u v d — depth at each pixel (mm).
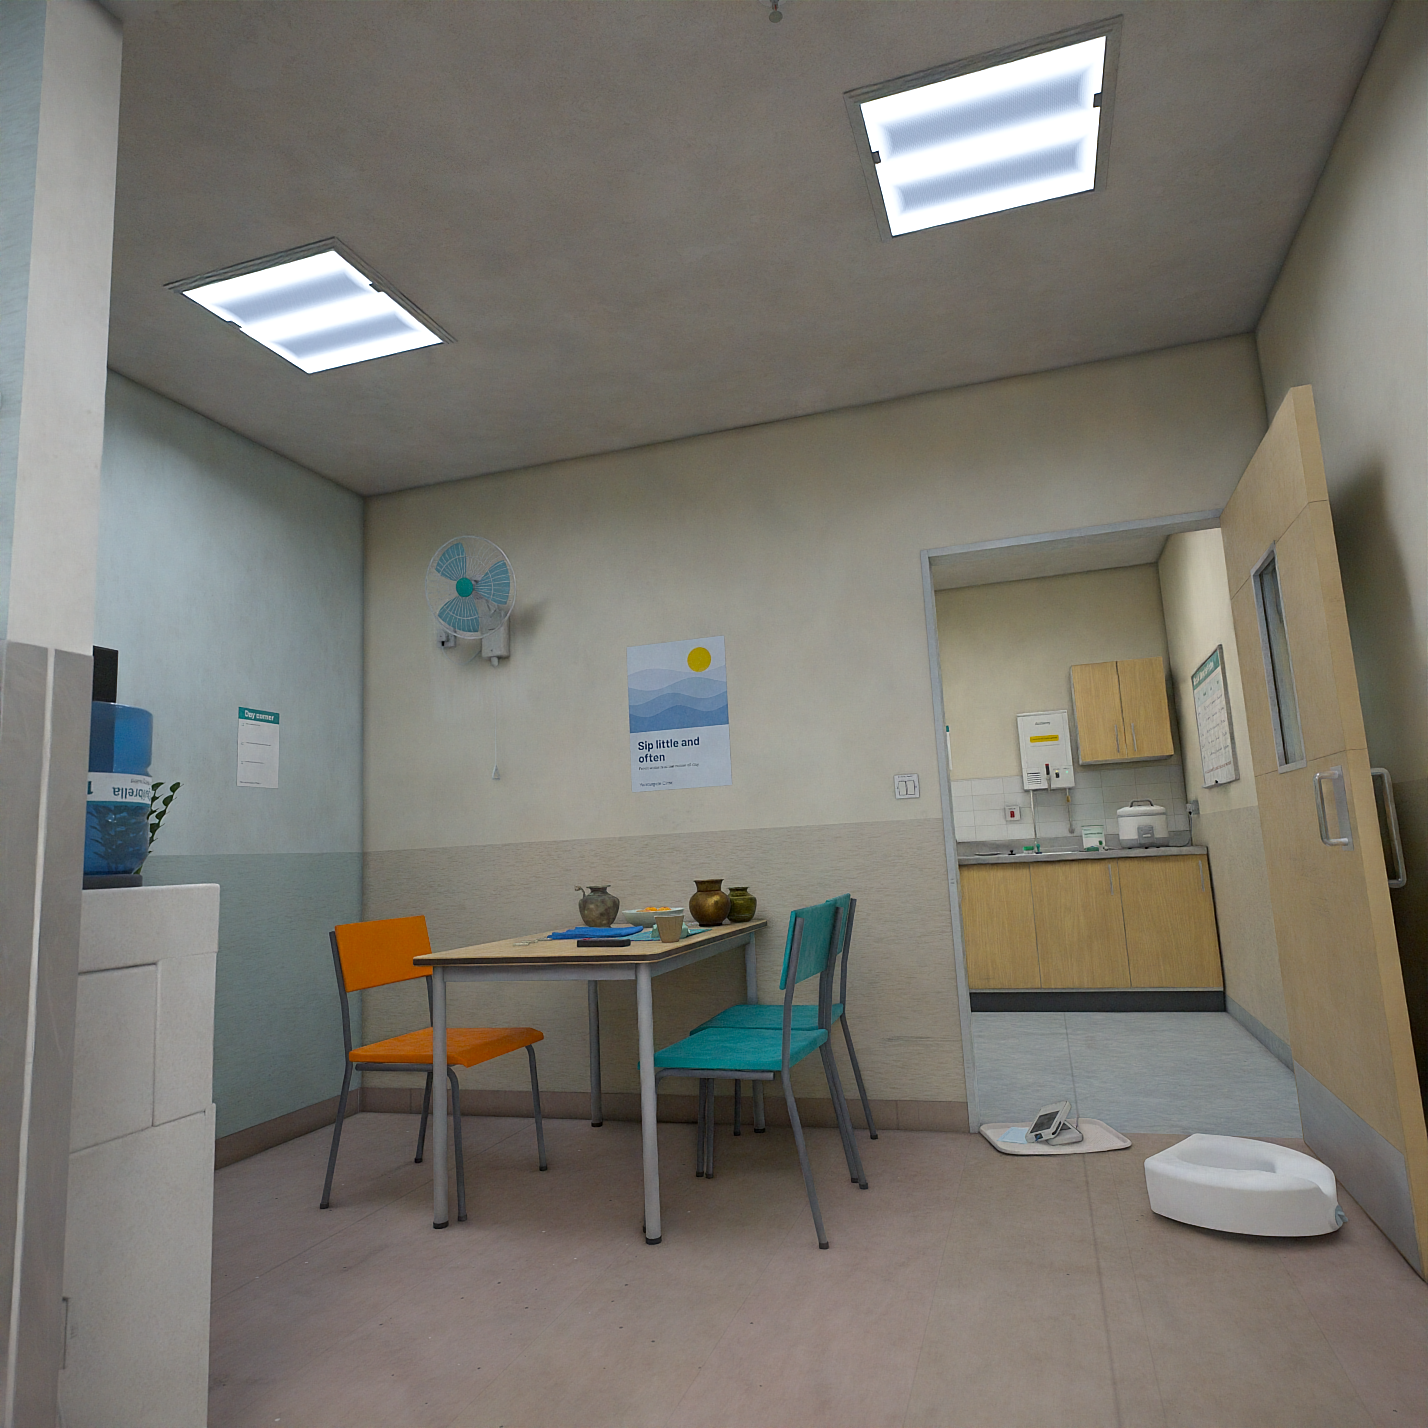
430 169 2447
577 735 4059
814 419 3921
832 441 3885
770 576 3891
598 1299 2245
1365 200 2353
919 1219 2627
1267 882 4116
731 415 3899
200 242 2680
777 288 3039
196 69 2110
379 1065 2963
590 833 3982
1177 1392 1753
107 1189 1438
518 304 3054
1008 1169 2991
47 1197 1236
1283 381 3169
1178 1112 3507
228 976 3540
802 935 2700
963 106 2314
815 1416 1736
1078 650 6406
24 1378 1188
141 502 3379
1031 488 3622
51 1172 1244
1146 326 3380
